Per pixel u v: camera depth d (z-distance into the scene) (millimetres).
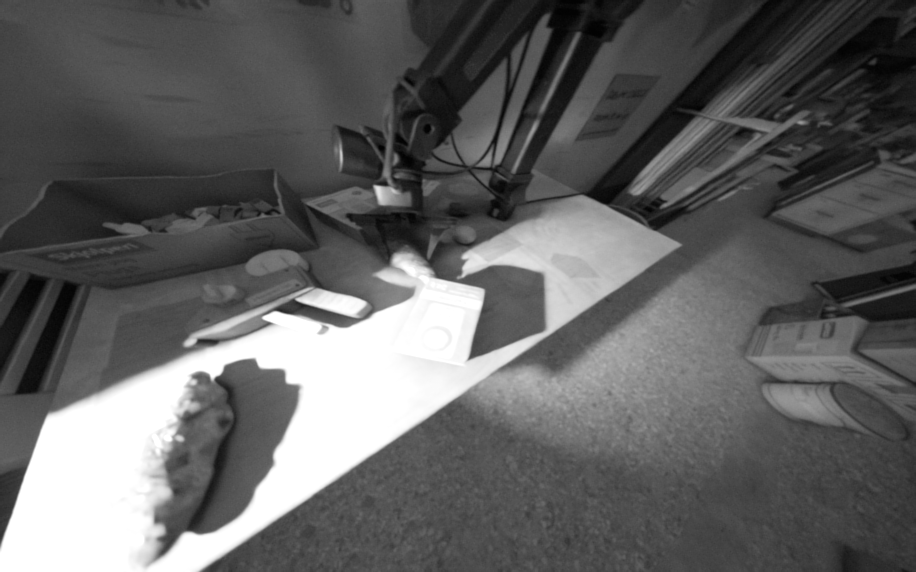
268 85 299
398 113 207
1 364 228
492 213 479
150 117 274
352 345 255
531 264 396
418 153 240
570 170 960
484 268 373
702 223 2176
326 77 320
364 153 223
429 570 552
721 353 1122
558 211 550
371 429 204
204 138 314
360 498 621
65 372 205
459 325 234
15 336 246
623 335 1123
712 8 554
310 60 297
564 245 450
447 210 487
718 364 1074
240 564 524
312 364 236
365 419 209
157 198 323
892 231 1978
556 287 363
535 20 181
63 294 303
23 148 249
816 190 2319
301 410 207
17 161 255
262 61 278
